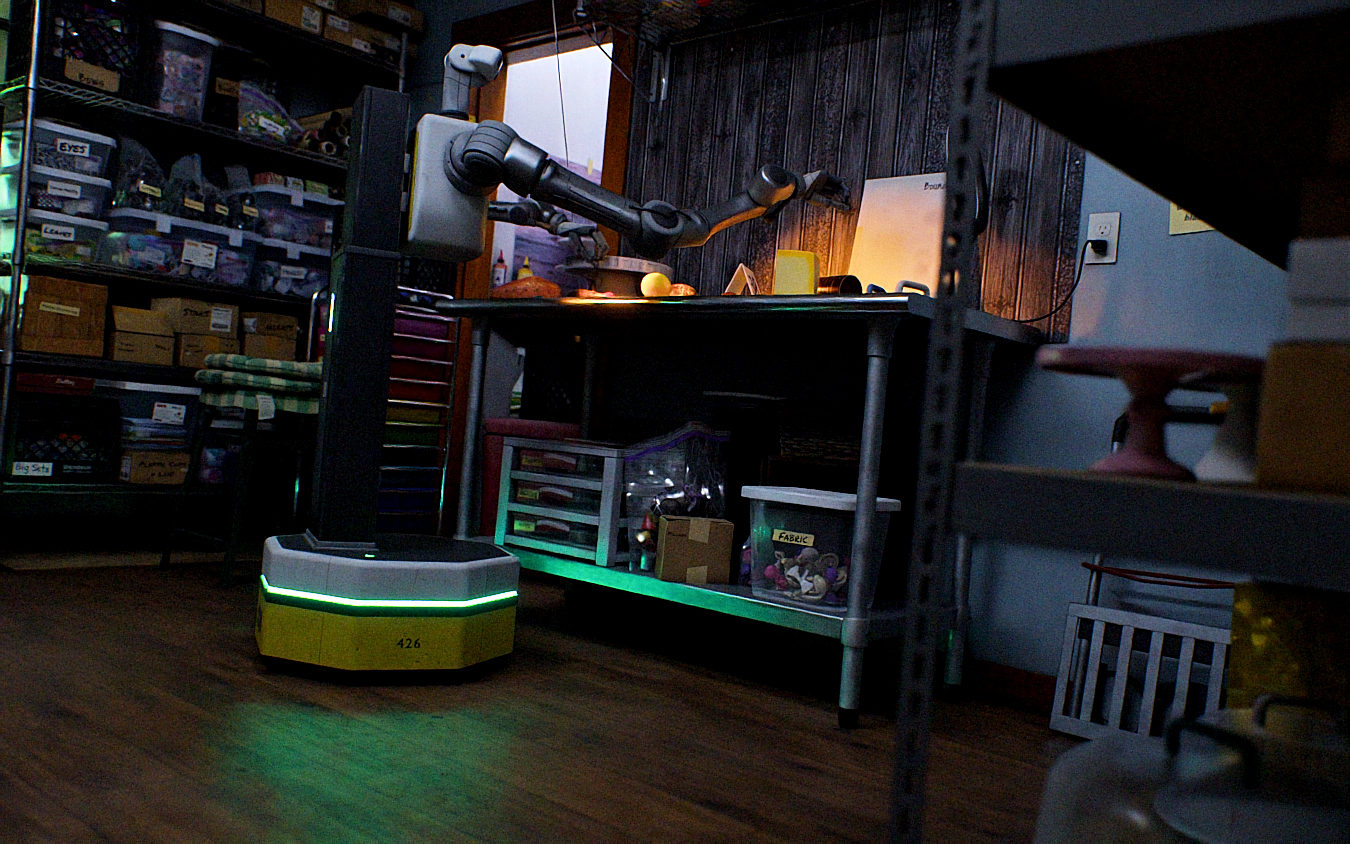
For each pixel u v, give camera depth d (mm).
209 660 2405
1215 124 1400
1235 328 2368
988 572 2692
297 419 4008
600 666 2655
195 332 3671
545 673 2535
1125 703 2350
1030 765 2143
